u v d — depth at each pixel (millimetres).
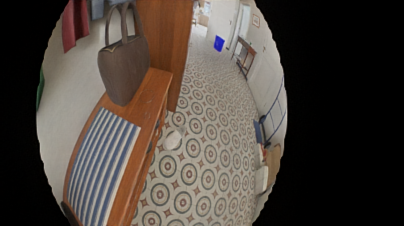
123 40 215
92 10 149
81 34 162
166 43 491
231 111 963
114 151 256
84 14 119
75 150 233
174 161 680
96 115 321
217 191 525
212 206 465
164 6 339
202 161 673
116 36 374
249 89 1337
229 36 2285
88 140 262
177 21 378
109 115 325
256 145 639
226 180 560
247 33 1169
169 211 481
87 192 166
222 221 360
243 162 612
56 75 116
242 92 1221
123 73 244
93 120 308
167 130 819
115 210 167
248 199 367
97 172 212
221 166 634
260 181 338
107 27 195
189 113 922
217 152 705
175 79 649
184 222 427
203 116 909
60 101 160
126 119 326
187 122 867
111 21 296
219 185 549
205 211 454
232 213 368
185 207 492
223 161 655
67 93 191
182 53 498
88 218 113
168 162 676
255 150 635
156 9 361
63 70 147
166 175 623
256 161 552
